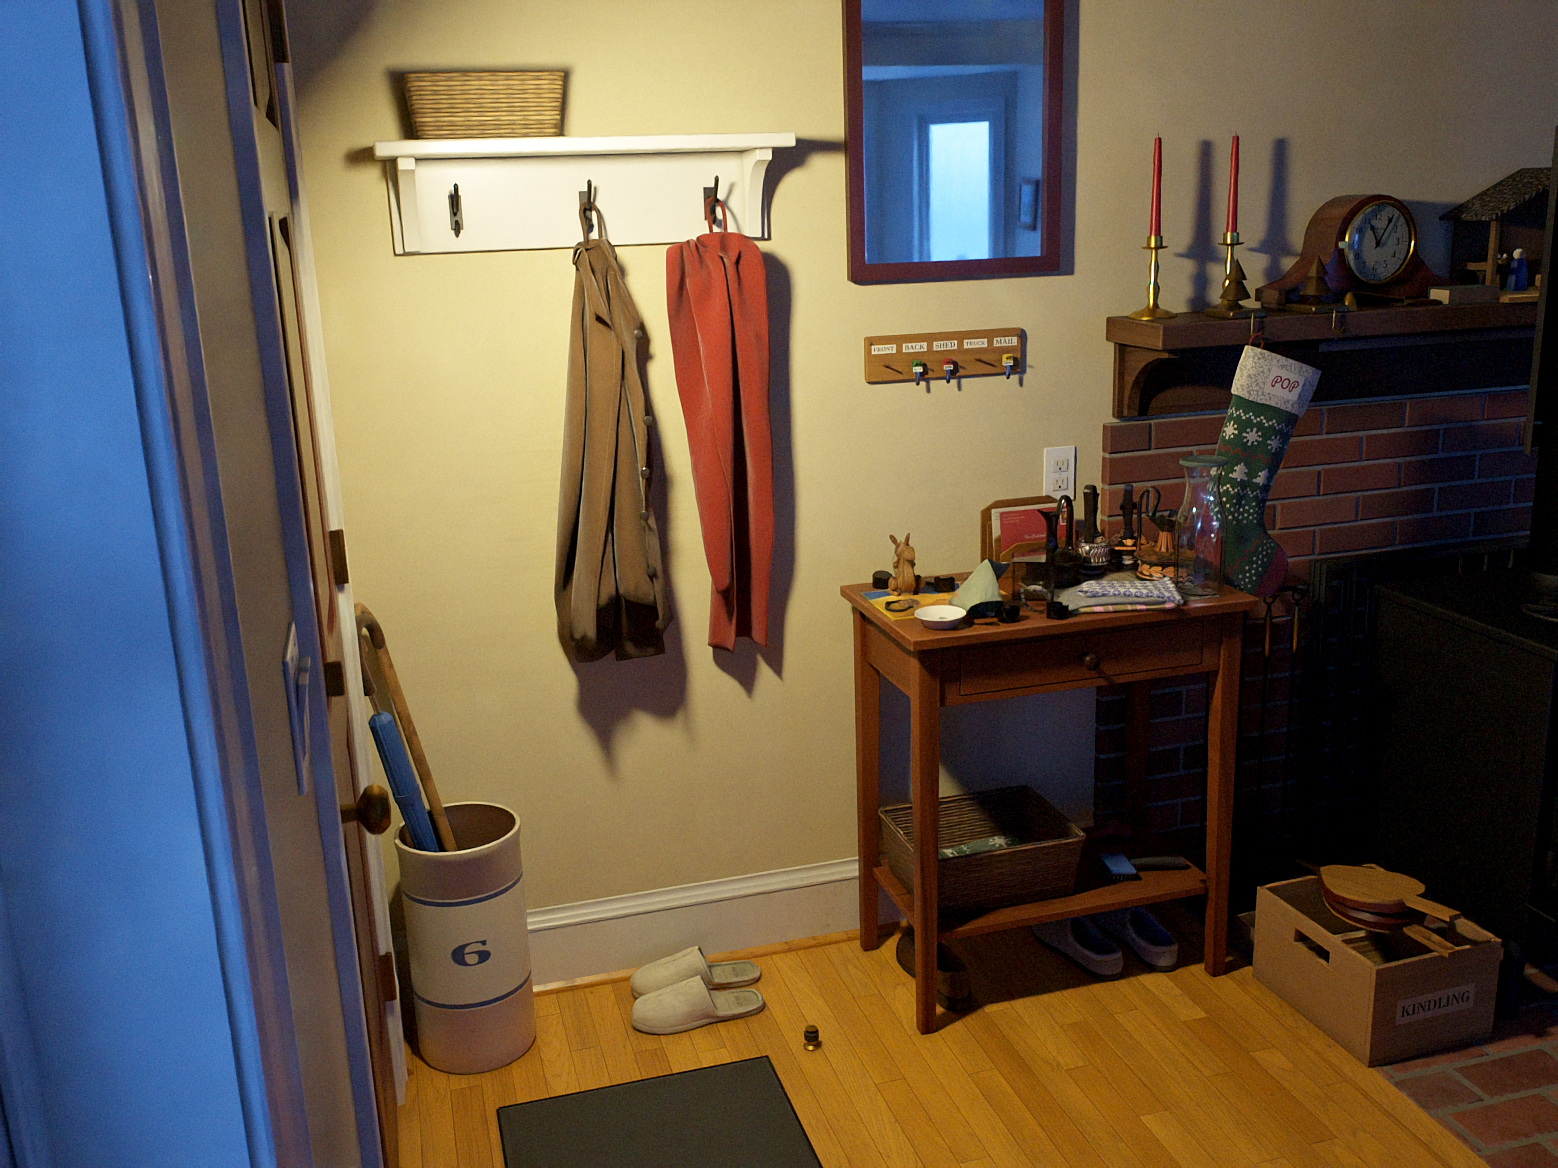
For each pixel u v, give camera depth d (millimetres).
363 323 2526
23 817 590
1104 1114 2466
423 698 2716
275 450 1247
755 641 2837
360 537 2612
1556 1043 2628
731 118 2619
